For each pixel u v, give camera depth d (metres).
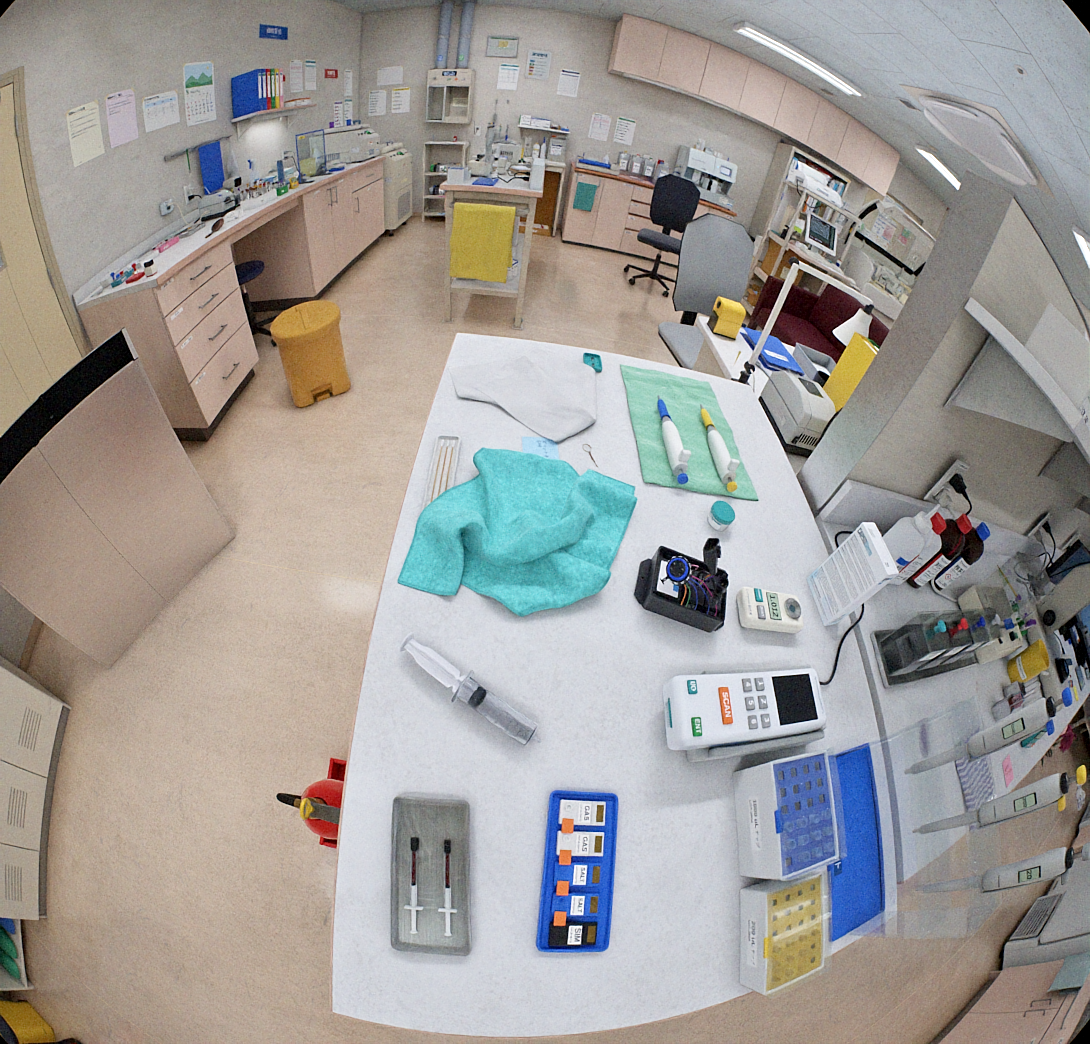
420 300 2.540
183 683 0.970
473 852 0.330
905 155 2.141
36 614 0.563
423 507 0.552
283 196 1.587
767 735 0.376
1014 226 0.189
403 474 1.612
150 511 0.922
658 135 3.127
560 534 0.505
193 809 0.759
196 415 1.441
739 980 0.247
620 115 2.996
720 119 2.849
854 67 1.135
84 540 0.707
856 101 1.691
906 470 0.583
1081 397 0.161
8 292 0.424
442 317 2.414
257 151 1.738
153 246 1.211
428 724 0.401
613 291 3.055
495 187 1.716
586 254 3.590
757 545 0.612
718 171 3.028
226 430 1.630
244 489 1.452
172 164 1.081
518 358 0.813
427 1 1.832
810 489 0.712
